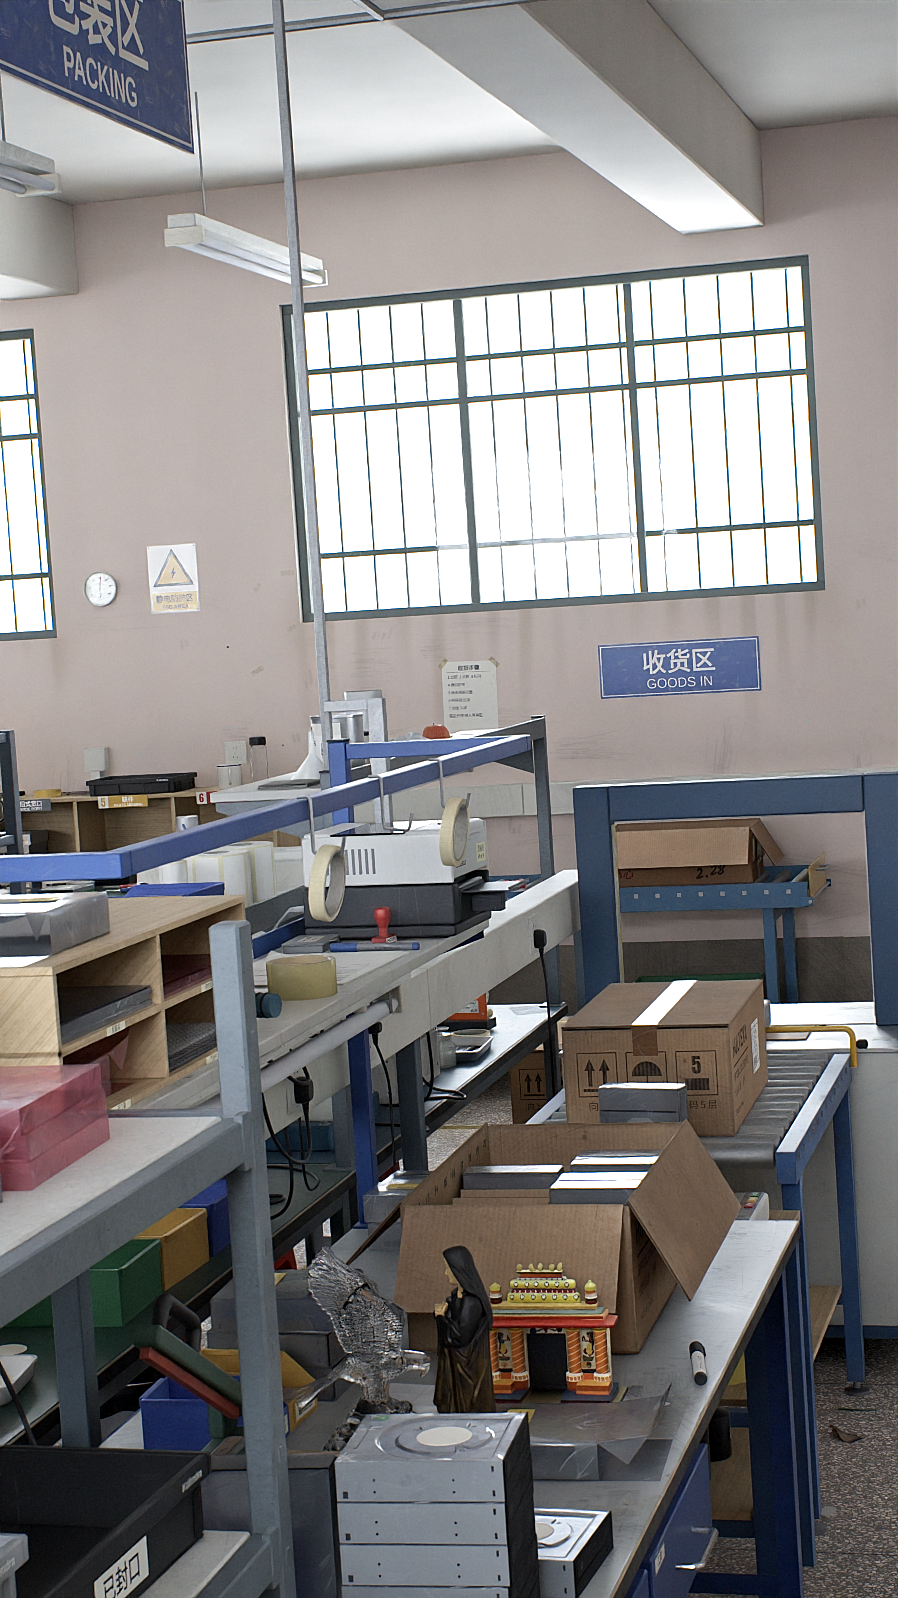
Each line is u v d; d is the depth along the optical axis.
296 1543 2.616
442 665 9.673
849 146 9.135
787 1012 6.226
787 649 9.347
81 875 2.523
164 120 3.848
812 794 5.948
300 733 9.838
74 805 9.740
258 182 9.633
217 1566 2.370
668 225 9.318
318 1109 4.946
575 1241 3.482
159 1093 2.834
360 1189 4.339
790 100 8.678
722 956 9.503
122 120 3.685
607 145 7.350
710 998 5.161
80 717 10.057
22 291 9.716
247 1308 2.439
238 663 9.875
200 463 9.841
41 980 2.591
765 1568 4.300
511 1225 3.518
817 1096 5.236
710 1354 3.494
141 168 9.186
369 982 3.577
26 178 6.534
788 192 9.202
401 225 9.563
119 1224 2.111
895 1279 5.734
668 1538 3.059
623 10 6.716
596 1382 3.323
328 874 4.029
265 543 9.805
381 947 3.885
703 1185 3.871
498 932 5.440
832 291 9.194
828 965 9.408
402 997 3.899
